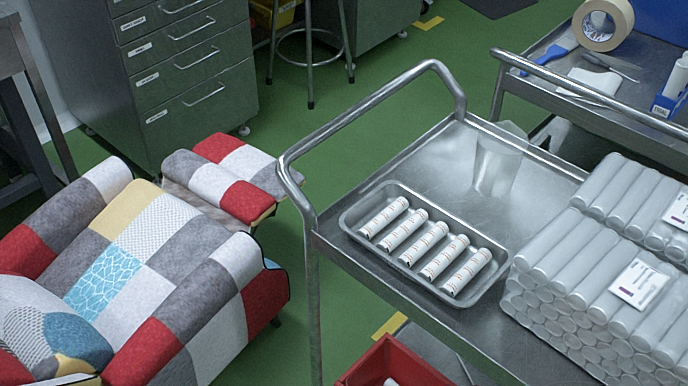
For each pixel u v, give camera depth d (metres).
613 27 1.658
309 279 1.227
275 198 1.846
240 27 2.288
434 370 1.583
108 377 1.427
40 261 1.710
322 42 3.197
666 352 0.824
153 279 1.636
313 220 1.114
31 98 2.552
